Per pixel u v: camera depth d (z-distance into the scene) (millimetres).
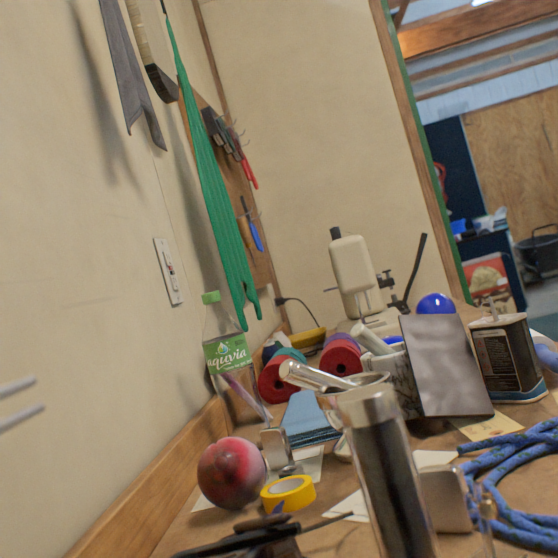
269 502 694
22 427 541
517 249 8512
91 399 680
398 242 2324
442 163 6563
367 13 2308
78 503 595
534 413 780
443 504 533
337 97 2331
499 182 9425
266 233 2378
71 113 855
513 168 9396
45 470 557
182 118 1581
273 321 2152
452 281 2307
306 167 2352
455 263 2446
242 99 2370
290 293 2375
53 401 602
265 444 839
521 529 494
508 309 4944
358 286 1522
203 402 1084
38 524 524
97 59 1036
